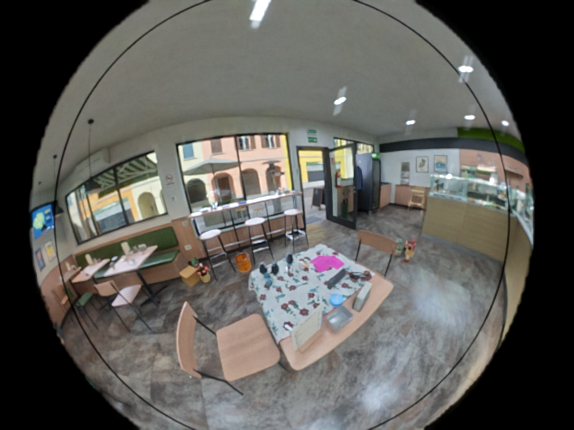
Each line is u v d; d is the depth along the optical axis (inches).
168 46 12.39
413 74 25.67
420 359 14.46
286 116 94.42
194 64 25.90
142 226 68.75
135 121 39.19
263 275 33.86
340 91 58.47
